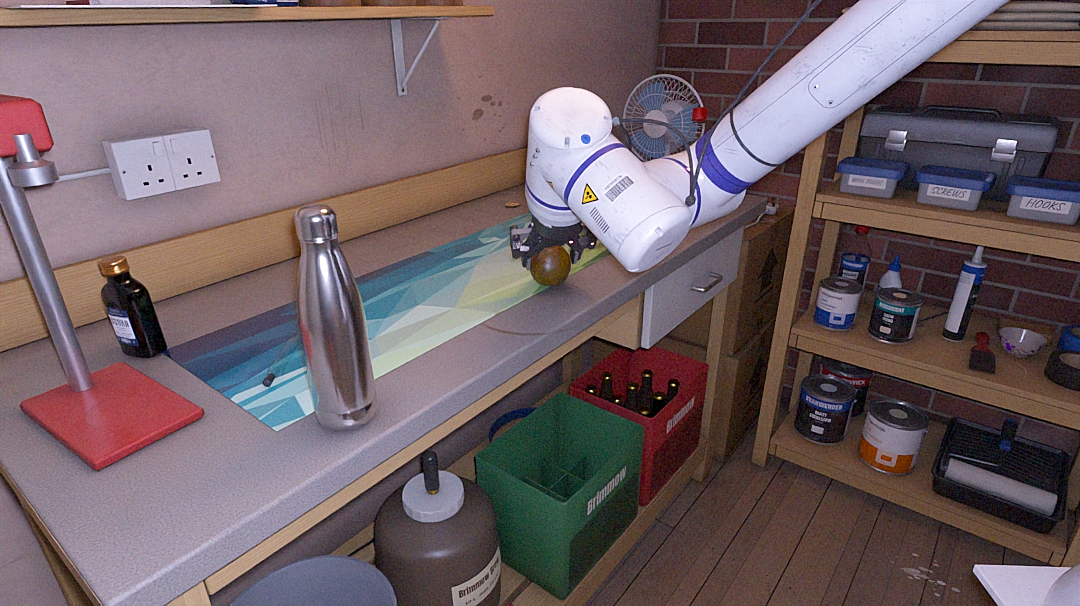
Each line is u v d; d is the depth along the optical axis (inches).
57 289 28.19
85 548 21.79
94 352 34.56
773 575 62.13
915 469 69.04
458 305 39.32
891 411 68.66
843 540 66.08
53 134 34.59
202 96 40.15
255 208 44.89
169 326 37.34
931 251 71.02
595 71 73.40
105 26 35.17
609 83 76.35
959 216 54.93
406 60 51.89
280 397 30.13
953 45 51.23
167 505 23.65
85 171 36.21
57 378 32.12
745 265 67.11
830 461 70.68
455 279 43.15
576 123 28.73
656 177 28.31
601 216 28.10
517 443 57.48
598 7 70.66
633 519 59.66
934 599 59.36
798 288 66.49
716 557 64.26
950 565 62.93
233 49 40.89
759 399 84.36
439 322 37.19
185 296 41.31
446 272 44.34
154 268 39.81
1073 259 51.03
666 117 70.34
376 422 28.27
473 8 47.37
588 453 61.82
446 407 30.37
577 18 68.20
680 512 70.08
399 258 47.16
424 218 56.25
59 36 33.69
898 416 67.80
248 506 23.54
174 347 34.85
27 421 28.72
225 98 41.30
